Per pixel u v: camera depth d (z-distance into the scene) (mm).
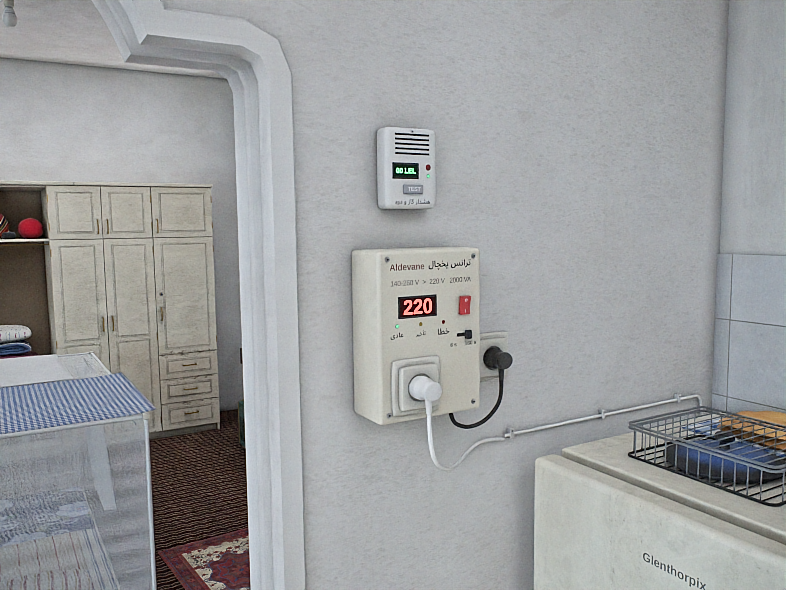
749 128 1412
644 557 1003
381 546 1115
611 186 1307
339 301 1041
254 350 1051
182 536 4176
